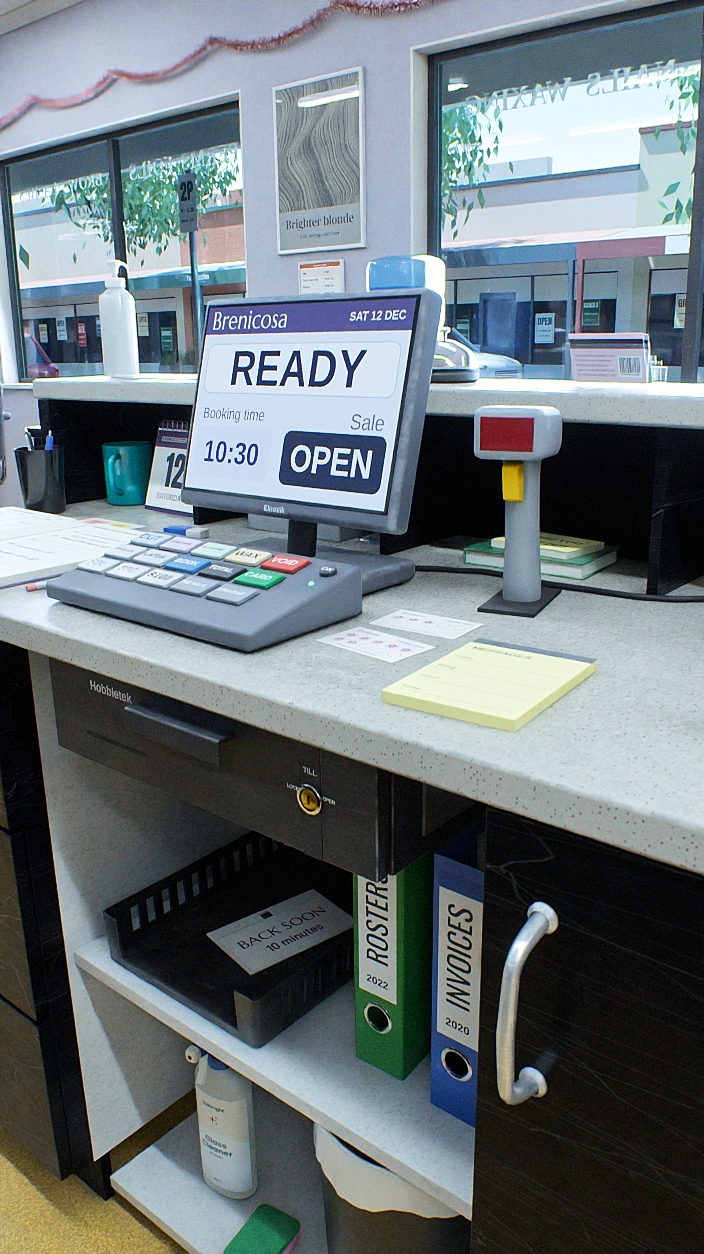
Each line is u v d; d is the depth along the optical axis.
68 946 1.134
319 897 1.236
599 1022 0.590
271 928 1.171
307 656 0.799
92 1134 1.215
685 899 0.532
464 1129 0.872
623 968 0.570
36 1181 1.313
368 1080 0.934
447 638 0.839
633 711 0.671
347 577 0.879
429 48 3.264
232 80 3.820
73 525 1.344
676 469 0.936
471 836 0.870
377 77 3.392
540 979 0.613
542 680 0.708
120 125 4.347
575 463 1.151
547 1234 0.662
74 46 4.372
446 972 0.849
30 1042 1.147
